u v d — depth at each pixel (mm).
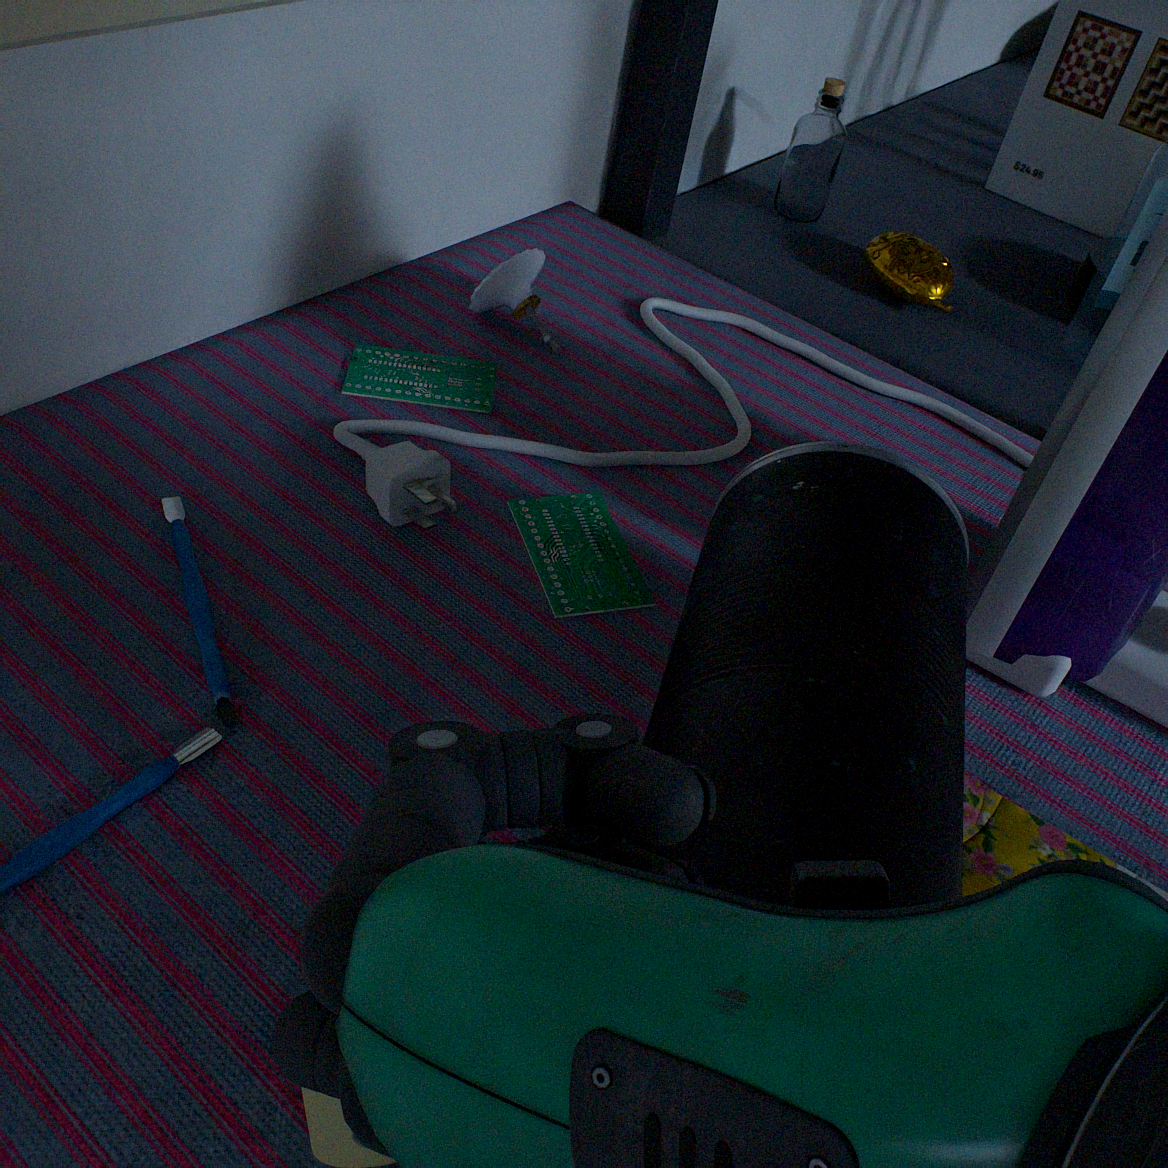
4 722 392
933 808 307
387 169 632
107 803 367
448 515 508
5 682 405
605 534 511
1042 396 732
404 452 500
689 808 240
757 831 283
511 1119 164
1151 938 132
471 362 600
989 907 144
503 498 523
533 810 250
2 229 476
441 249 703
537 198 753
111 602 440
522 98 689
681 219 850
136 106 494
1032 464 424
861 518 383
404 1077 176
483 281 605
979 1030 132
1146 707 470
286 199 587
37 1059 312
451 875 179
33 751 385
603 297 677
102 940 340
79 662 416
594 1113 153
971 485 587
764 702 319
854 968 146
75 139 480
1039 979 131
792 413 613
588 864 177
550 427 570
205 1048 321
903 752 312
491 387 585
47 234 493
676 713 338
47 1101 305
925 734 323
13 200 473
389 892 184
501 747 252
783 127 972
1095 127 910
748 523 398
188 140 523
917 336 767
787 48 907
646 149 769
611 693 443
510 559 492
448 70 629
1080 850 419
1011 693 476
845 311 779
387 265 673
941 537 397
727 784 298
